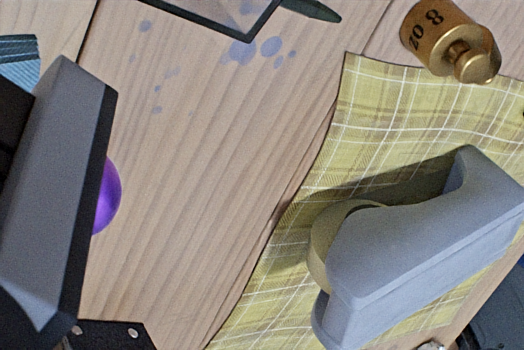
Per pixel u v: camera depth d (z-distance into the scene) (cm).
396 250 47.0
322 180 49.1
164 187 42.9
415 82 46.7
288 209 49.5
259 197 47.6
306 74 42.1
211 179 44.3
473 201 50.6
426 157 53.0
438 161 54.0
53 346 5.7
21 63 30.7
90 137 7.3
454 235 48.5
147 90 37.5
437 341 76.7
